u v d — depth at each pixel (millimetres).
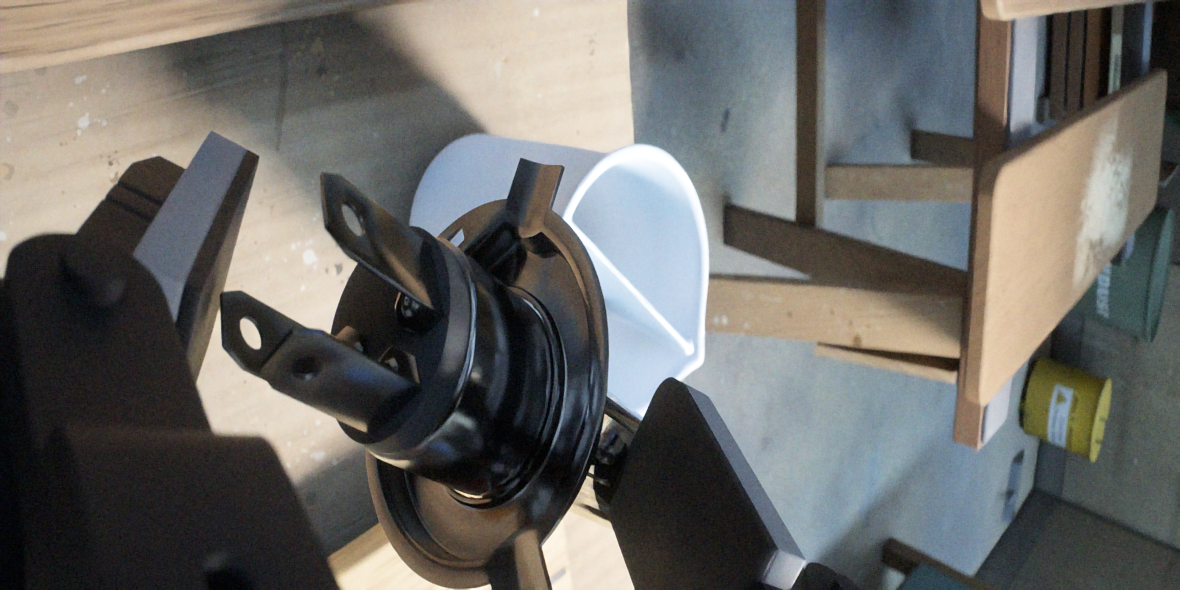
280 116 274
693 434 110
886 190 1785
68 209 223
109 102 226
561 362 101
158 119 240
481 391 87
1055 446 3742
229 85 257
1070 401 3213
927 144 2089
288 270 289
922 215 2287
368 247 74
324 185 70
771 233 1449
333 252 302
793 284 1080
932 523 2840
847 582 89
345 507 328
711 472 104
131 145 235
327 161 293
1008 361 914
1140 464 3399
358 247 72
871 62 1919
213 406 276
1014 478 3491
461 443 89
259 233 278
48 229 219
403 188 320
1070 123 978
